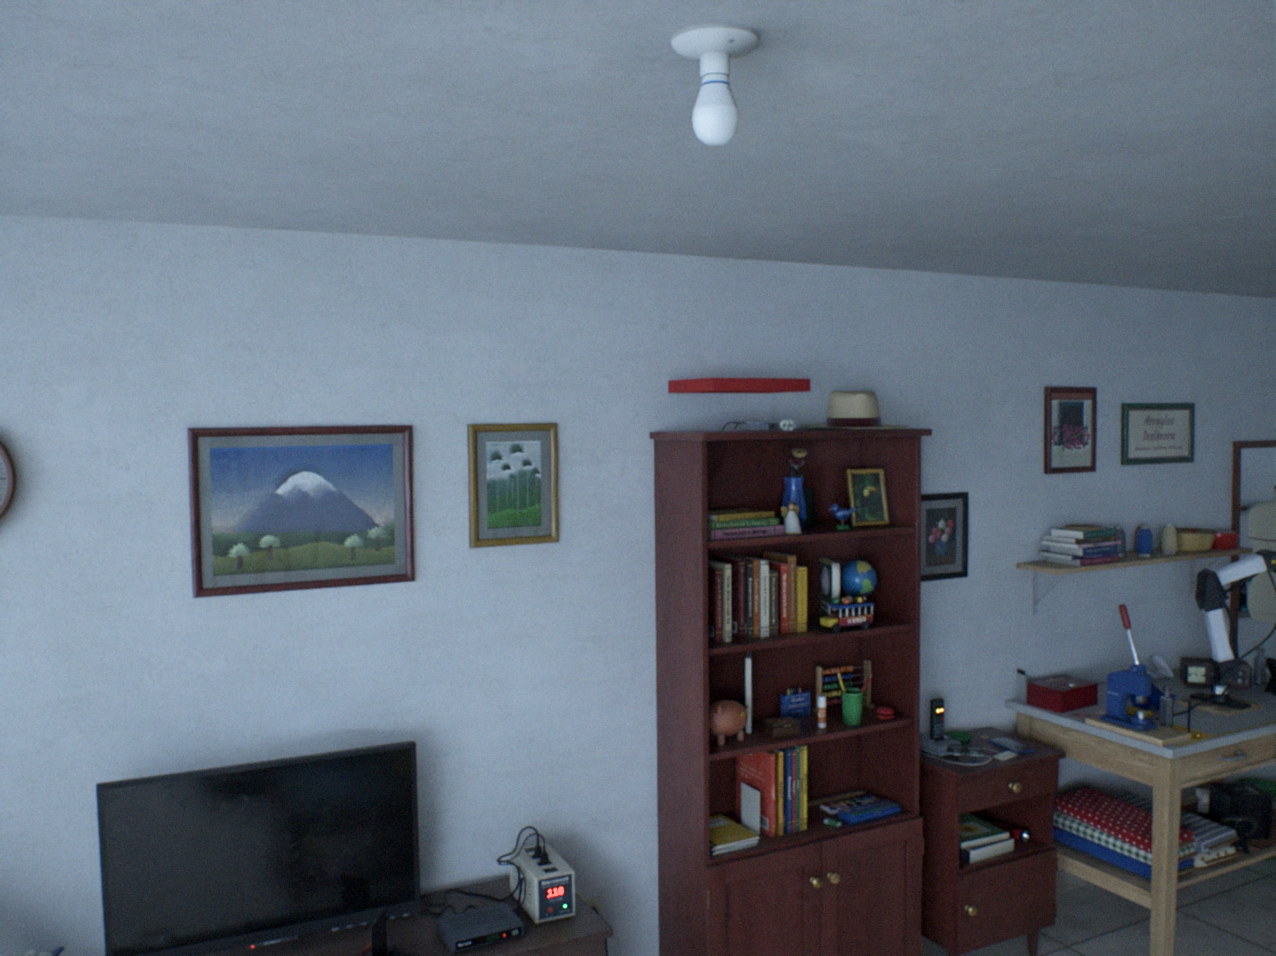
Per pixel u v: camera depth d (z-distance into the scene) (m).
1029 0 1.248
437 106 1.664
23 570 2.482
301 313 2.748
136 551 2.592
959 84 1.574
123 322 2.561
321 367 2.776
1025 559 3.923
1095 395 4.028
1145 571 4.224
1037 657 3.970
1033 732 3.828
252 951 2.569
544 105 1.668
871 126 1.806
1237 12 1.277
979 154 2.003
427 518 2.916
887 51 1.429
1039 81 1.558
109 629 2.570
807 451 3.240
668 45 1.401
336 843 2.592
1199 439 4.347
